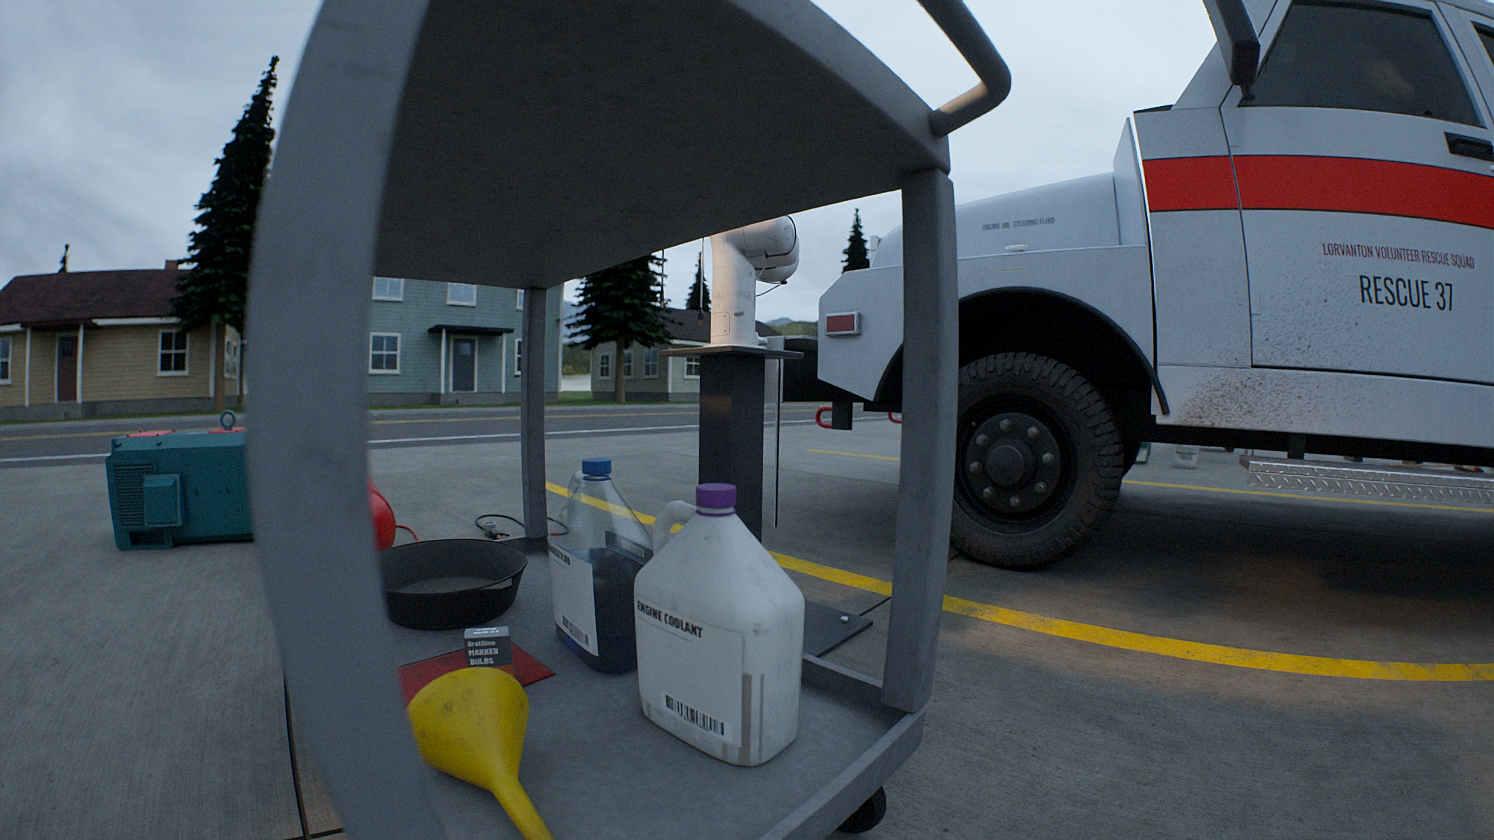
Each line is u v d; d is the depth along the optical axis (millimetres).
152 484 1003
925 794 600
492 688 429
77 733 239
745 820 404
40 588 467
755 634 470
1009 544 1526
